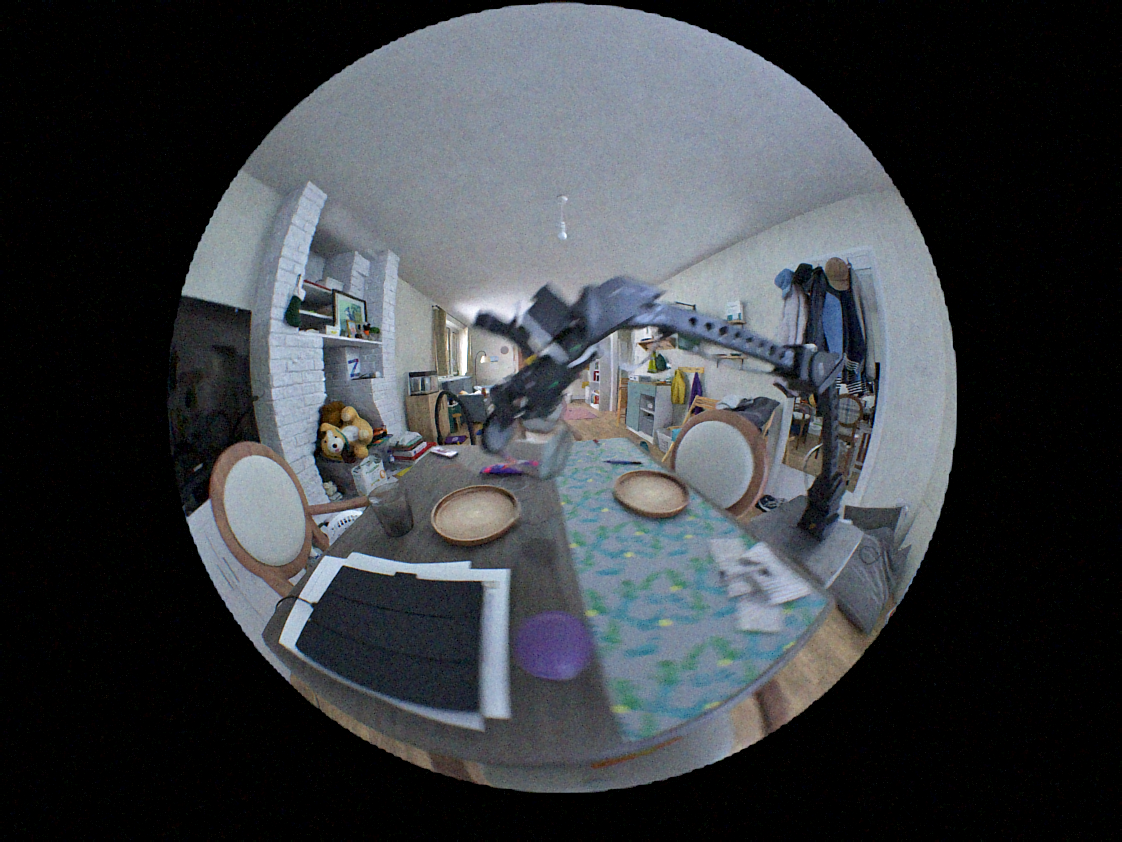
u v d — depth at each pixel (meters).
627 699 0.079
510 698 0.083
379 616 0.122
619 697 0.083
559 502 0.474
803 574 0.145
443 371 3.455
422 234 1.361
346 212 0.744
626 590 0.233
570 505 0.460
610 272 2.490
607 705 0.075
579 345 0.257
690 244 1.592
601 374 4.812
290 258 0.450
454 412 3.629
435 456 0.704
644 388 2.842
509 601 0.219
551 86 0.314
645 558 0.291
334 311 1.056
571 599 0.226
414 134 0.425
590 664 0.129
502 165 0.814
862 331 0.446
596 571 0.275
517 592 0.235
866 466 0.459
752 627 0.114
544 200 1.185
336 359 1.326
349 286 1.218
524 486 0.544
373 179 0.601
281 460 0.317
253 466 0.186
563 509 0.445
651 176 0.871
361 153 0.372
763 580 0.163
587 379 6.789
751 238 1.185
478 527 0.366
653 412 2.704
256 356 0.427
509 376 0.253
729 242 1.381
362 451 1.114
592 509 0.442
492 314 0.251
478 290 2.996
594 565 0.288
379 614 0.125
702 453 0.636
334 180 0.430
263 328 0.422
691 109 0.319
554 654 0.112
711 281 1.802
